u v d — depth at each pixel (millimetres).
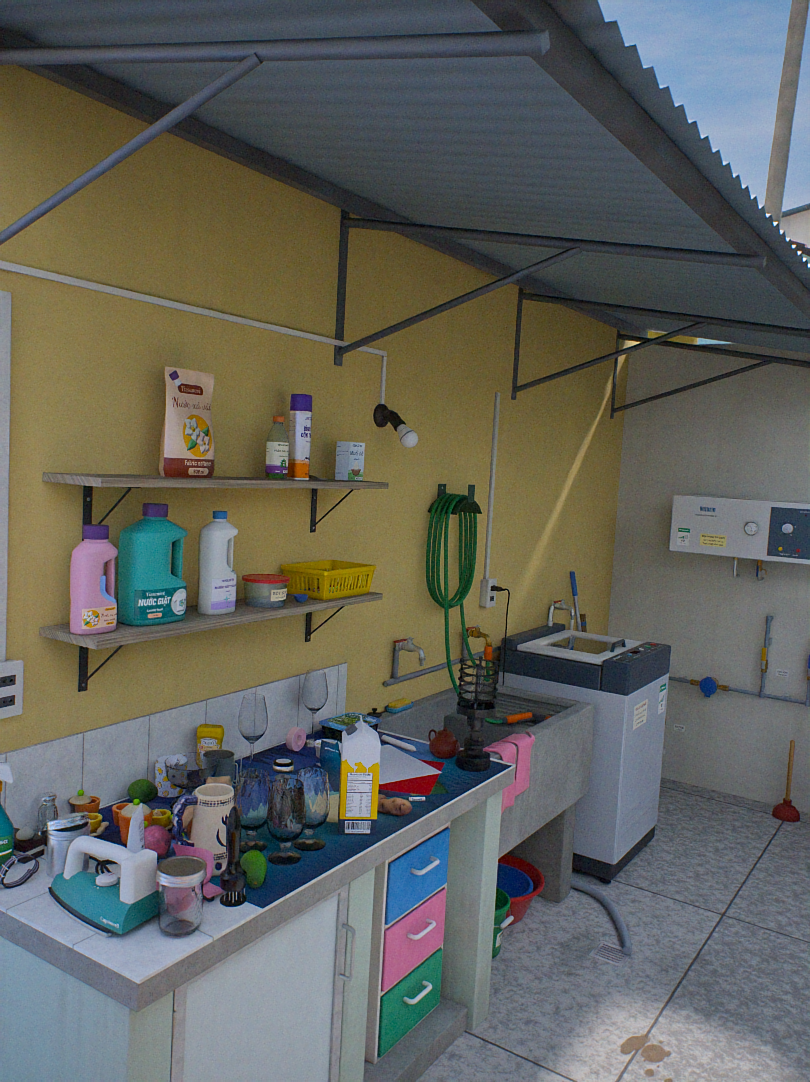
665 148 1573
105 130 2061
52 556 2047
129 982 1524
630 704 3627
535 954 3137
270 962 1865
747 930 3392
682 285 3151
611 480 4990
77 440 2073
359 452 2811
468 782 2517
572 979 2998
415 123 1838
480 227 2808
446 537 3308
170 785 2284
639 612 5064
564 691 3735
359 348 2922
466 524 3540
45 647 2054
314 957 1994
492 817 2670
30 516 1990
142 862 1646
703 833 4281
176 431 2173
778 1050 2696
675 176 1661
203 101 1409
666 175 1658
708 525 4541
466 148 1948
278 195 2554
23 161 1901
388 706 3249
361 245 2896
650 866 3889
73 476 1943
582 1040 2685
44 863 1905
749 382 4690
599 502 4869
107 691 2213
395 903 2417
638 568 5056
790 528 4307
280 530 2695
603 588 5045
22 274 1922
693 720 4925
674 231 2327
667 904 3556
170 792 2286
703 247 2494
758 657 4724
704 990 2982
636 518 5050
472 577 3533
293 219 2615
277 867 1938
